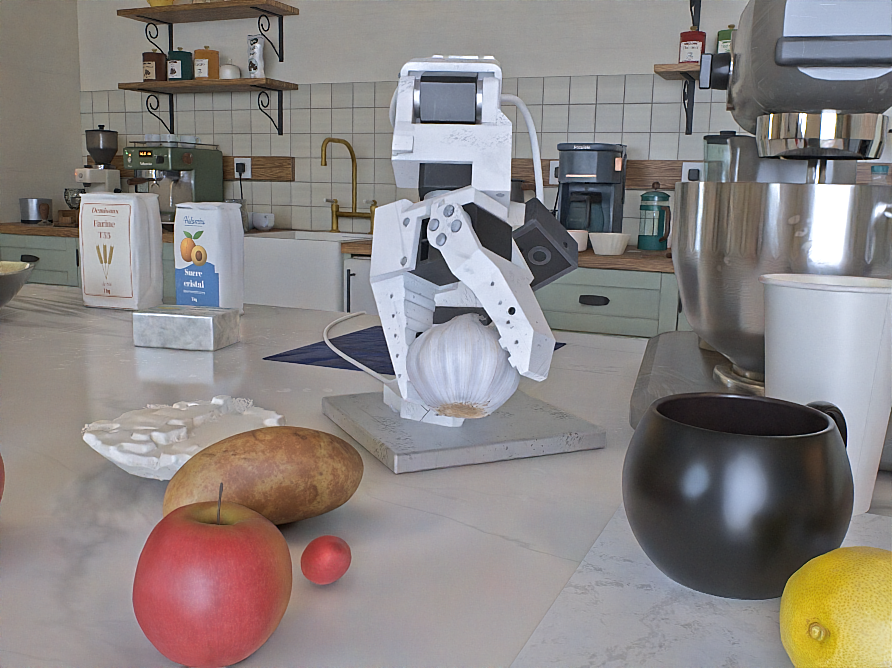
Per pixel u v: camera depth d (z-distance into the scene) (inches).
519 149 127.24
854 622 11.26
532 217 18.23
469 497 20.66
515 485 21.57
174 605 12.25
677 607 15.35
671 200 119.64
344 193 140.08
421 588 15.92
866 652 11.15
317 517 19.20
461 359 14.45
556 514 19.70
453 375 14.50
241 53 144.35
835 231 22.14
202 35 146.92
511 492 21.06
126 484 20.97
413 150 16.65
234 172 146.53
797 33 21.87
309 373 33.72
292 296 118.86
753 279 23.38
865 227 22.00
